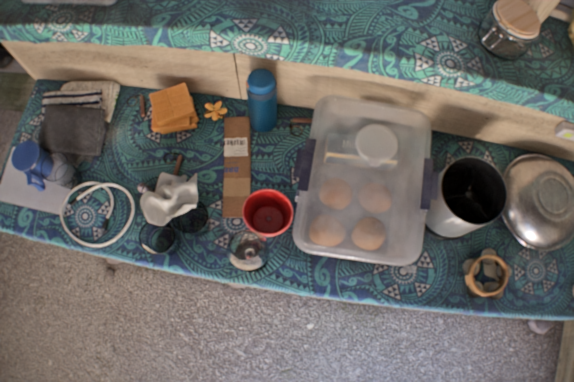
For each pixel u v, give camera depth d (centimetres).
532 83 74.2
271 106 95.8
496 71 74.9
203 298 177.5
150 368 167.7
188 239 100.7
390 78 90.0
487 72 74.7
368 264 99.3
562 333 170.7
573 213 94.1
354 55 76.4
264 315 175.8
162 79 107.1
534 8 71.0
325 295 97.3
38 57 101.2
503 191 87.6
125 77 108.3
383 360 170.0
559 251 100.1
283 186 104.7
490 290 95.1
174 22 76.9
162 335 172.3
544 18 73.0
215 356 170.1
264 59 91.4
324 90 100.6
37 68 107.7
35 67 107.1
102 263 181.0
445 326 174.2
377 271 98.8
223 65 96.4
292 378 167.7
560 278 97.8
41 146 101.4
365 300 97.0
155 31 77.4
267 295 178.3
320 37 76.0
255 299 177.7
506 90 76.0
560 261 99.2
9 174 104.8
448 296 97.0
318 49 76.6
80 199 103.2
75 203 102.8
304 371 168.4
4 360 164.9
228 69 97.9
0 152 196.6
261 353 170.9
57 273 179.0
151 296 177.3
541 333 170.2
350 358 170.4
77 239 99.4
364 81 93.4
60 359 167.0
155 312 175.2
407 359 170.0
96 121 103.4
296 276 98.4
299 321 175.1
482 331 173.1
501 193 88.6
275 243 100.7
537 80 74.7
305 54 78.5
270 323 174.8
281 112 110.6
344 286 97.7
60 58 101.0
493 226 102.2
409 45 76.0
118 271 180.1
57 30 79.4
